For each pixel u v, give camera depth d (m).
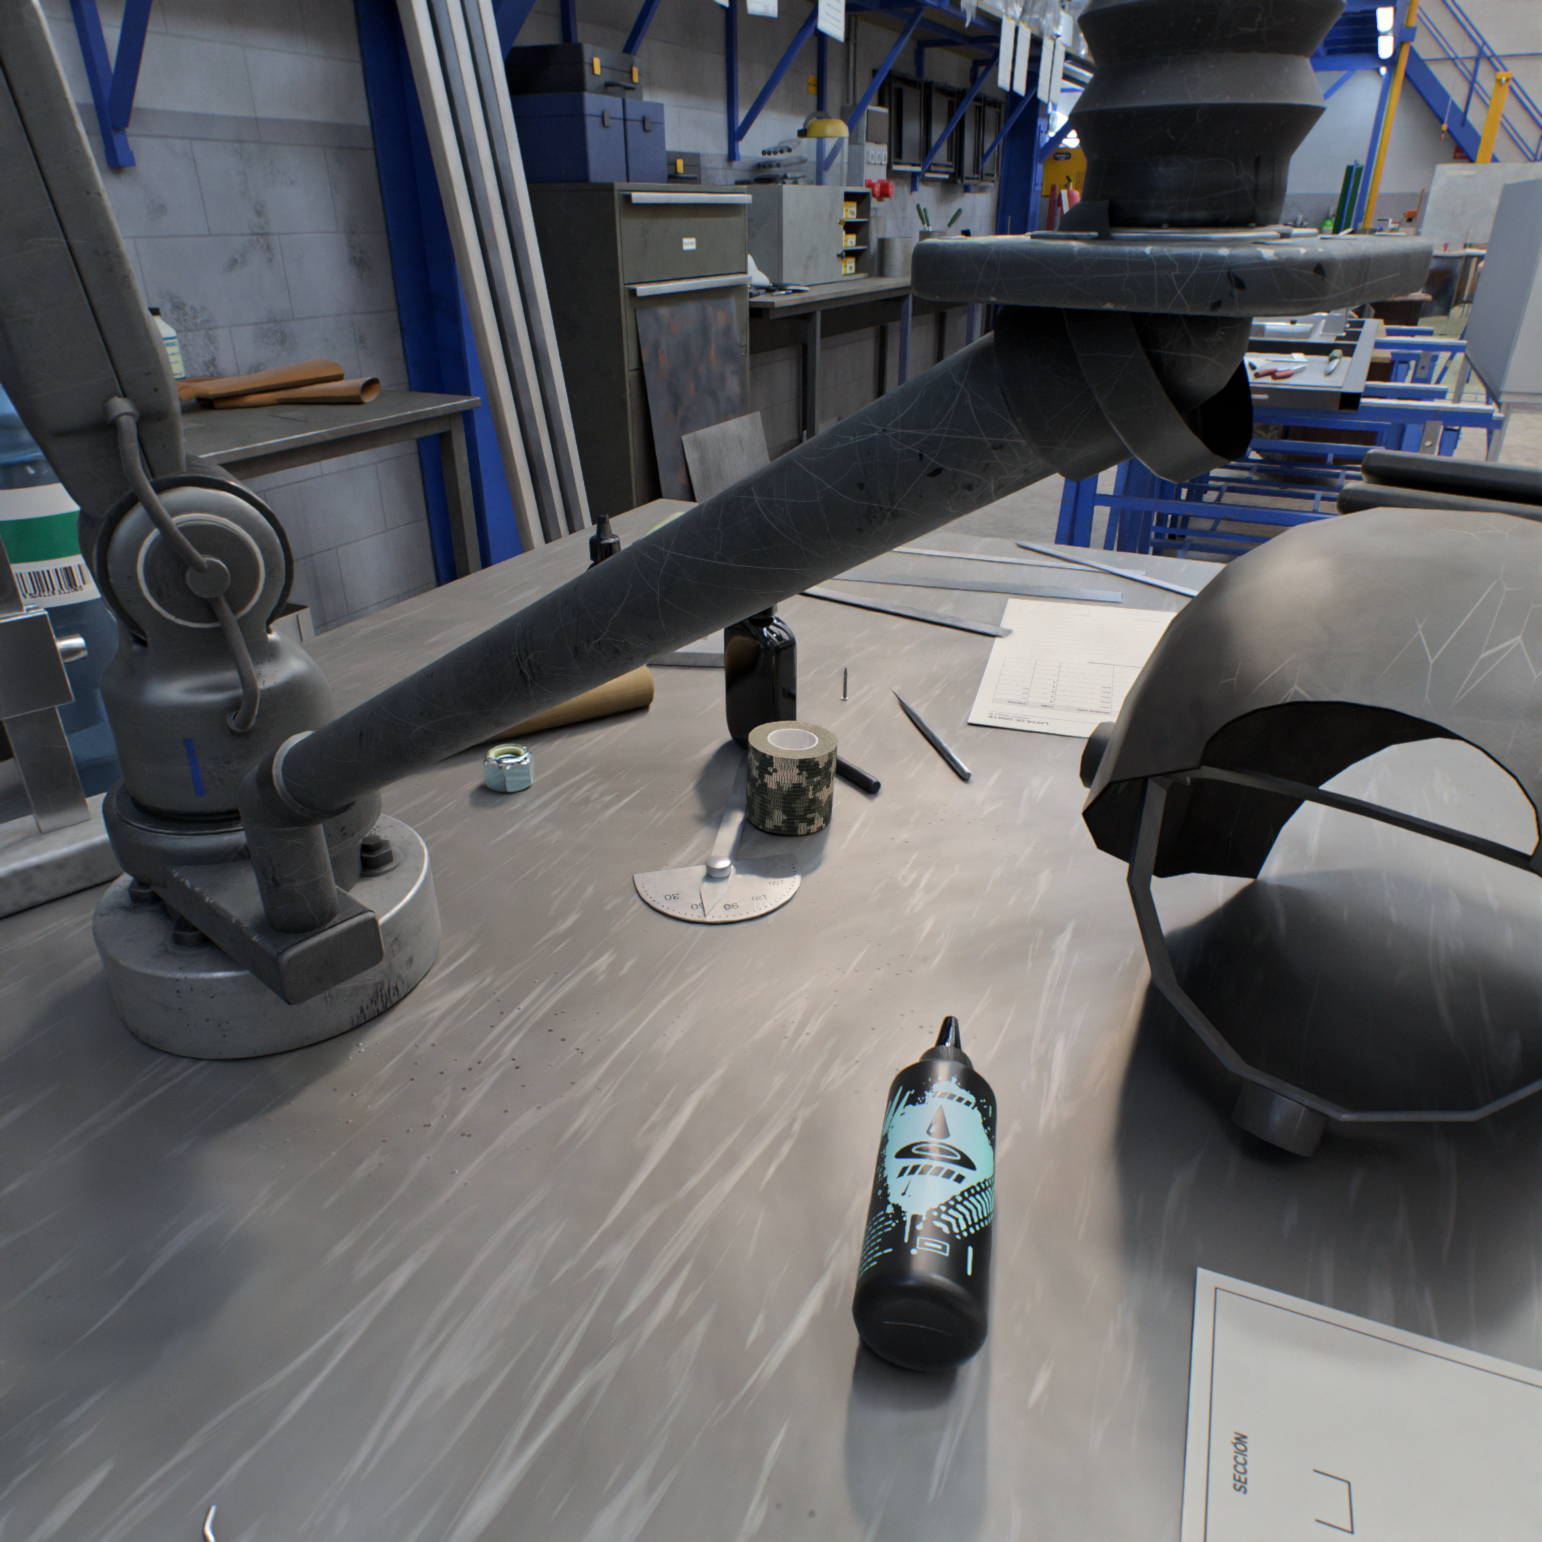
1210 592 0.437
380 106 2.951
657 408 3.419
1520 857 0.340
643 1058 0.483
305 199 2.832
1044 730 0.781
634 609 0.242
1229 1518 0.311
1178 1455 0.328
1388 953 0.548
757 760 0.641
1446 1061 0.479
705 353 3.635
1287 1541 0.306
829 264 4.803
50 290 0.372
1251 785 0.406
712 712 0.815
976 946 0.555
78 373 0.385
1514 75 17.034
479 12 2.279
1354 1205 0.410
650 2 3.393
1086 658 0.907
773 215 4.364
